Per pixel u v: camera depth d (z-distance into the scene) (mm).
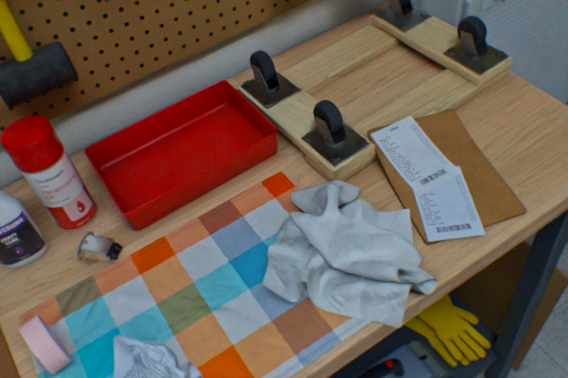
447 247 737
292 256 749
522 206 761
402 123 864
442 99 901
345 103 949
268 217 805
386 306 667
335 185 721
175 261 773
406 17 1021
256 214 811
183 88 999
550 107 885
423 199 788
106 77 879
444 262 723
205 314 712
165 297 737
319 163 828
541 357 1483
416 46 985
